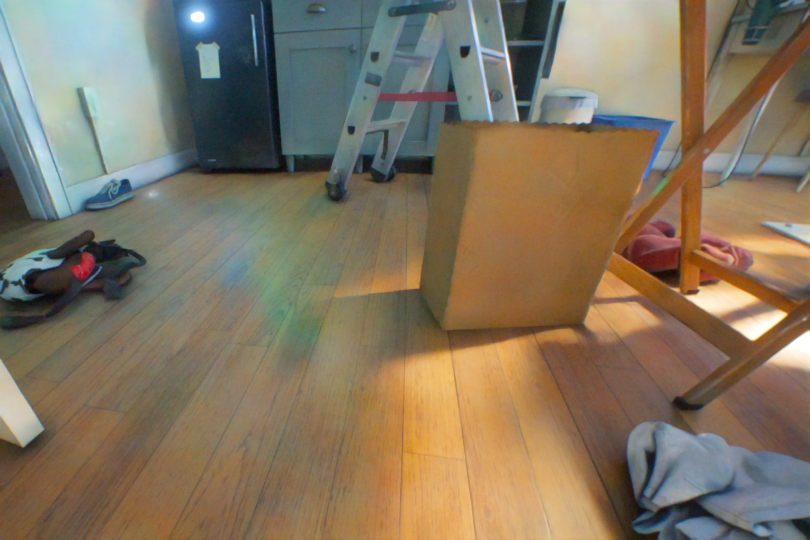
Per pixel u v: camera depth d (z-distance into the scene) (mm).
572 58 1946
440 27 1396
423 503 429
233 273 980
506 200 597
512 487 441
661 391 567
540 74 1631
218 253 1103
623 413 532
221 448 505
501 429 517
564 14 1852
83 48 1519
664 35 1807
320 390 597
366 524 410
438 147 698
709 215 1349
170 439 519
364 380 614
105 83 1663
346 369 639
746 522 314
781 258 998
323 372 634
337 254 1068
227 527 411
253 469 476
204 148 2111
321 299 848
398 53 1248
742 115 605
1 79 1213
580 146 551
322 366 648
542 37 1594
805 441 473
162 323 781
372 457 487
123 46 1739
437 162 710
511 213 610
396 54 1247
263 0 1705
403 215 1372
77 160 1567
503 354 661
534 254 651
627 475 446
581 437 499
